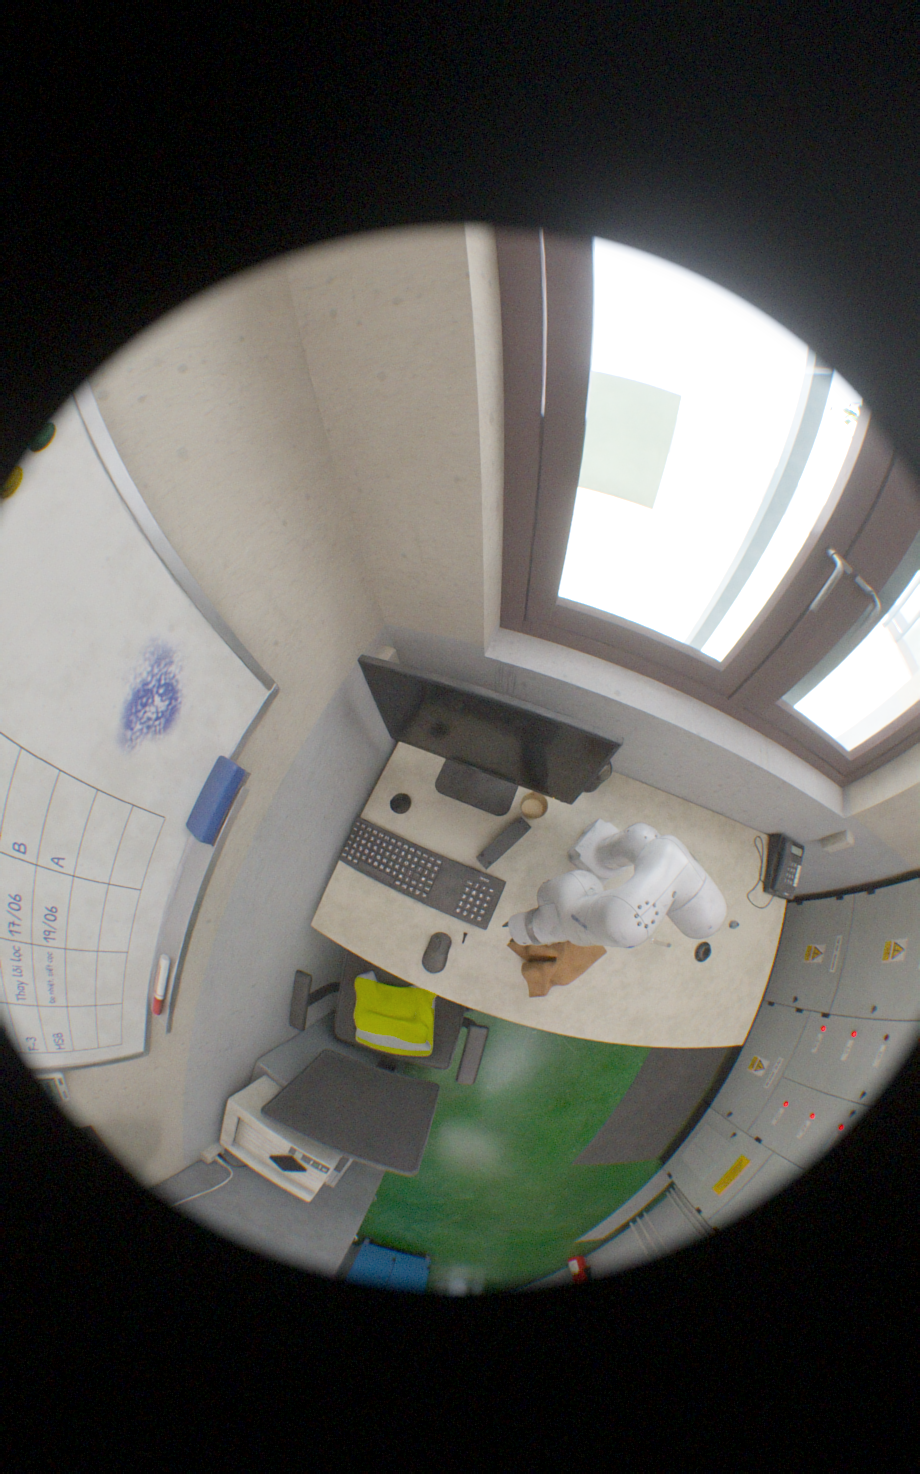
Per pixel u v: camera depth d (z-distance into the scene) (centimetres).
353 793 81.0
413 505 36.4
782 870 57.7
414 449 27.3
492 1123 83.4
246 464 19.2
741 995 49.5
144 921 23.4
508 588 56.6
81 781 14.5
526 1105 88.2
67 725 11.9
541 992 59.1
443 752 74.5
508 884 73.3
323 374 15.1
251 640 35.2
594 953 63.7
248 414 13.7
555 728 48.5
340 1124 34.5
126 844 21.3
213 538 21.9
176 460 10.9
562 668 62.2
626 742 69.4
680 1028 50.0
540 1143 72.5
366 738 78.3
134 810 22.4
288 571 35.7
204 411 8.8
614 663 62.0
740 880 65.7
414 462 29.3
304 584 39.9
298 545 34.8
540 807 80.2
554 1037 106.6
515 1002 60.5
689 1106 65.1
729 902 63.6
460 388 17.6
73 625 9.7
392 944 68.3
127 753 20.5
